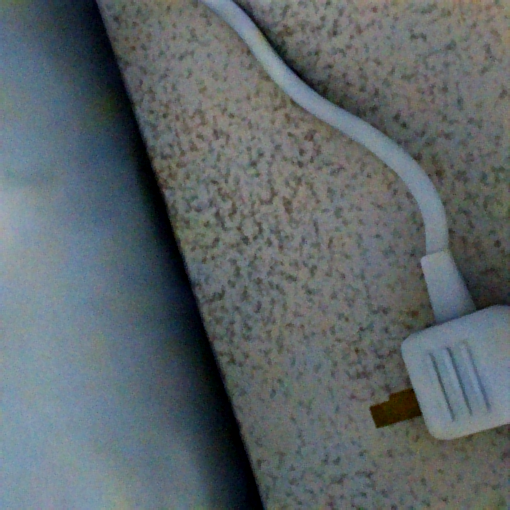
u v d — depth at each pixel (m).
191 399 0.386
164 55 0.376
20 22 0.377
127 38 0.383
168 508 0.359
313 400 0.360
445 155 0.331
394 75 0.337
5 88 0.361
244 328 0.370
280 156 0.358
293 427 0.364
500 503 0.332
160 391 0.374
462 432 0.309
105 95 0.402
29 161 0.359
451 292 0.315
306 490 0.364
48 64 0.382
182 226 0.379
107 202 0.384
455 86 0.328
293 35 0.352
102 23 0.414
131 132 0.407
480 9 0.322
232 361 0.373
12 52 0.369
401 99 0.337
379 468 0.350
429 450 0.342
